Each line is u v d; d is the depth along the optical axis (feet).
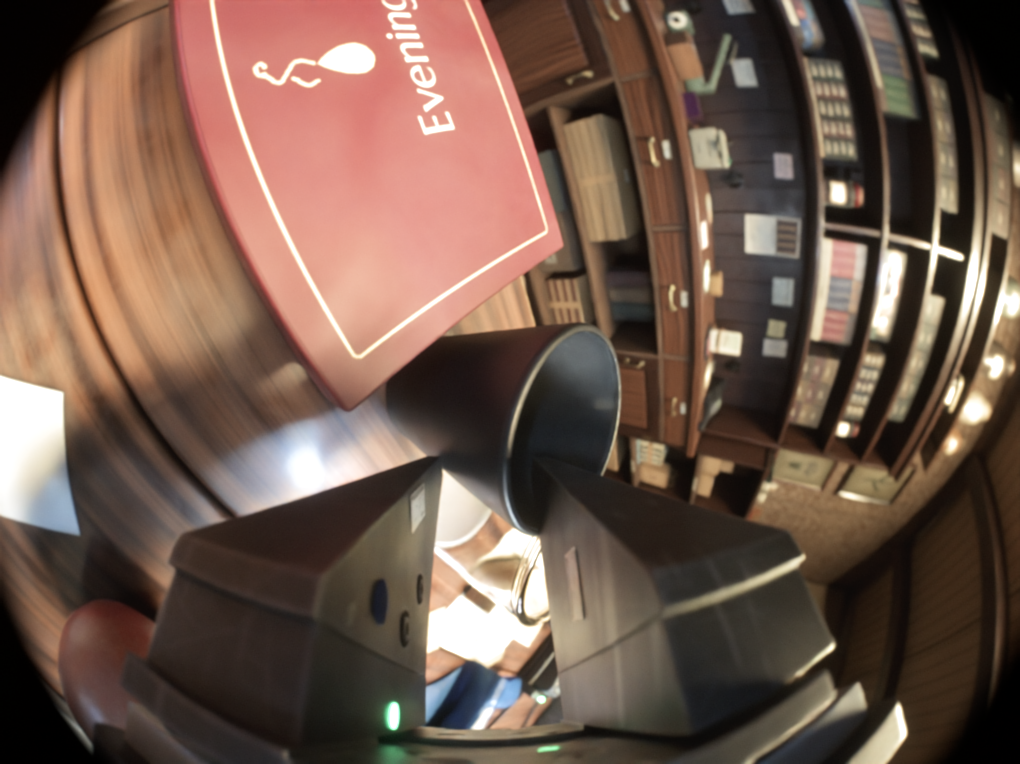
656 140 2.504
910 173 1.222
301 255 0.190
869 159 1.525
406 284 0.269
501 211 0.341
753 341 4.295
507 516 0.291
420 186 0.255
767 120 2.288
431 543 0.285
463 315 0.330
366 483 0.212
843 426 3.381
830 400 3.705
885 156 1.186
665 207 2.938
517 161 0.344
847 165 1.901
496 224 0.340
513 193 0.350
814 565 5.709
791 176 2.548
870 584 4.165
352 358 0.241
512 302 0.680
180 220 0.191
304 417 0.379
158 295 0.192
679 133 2.266
